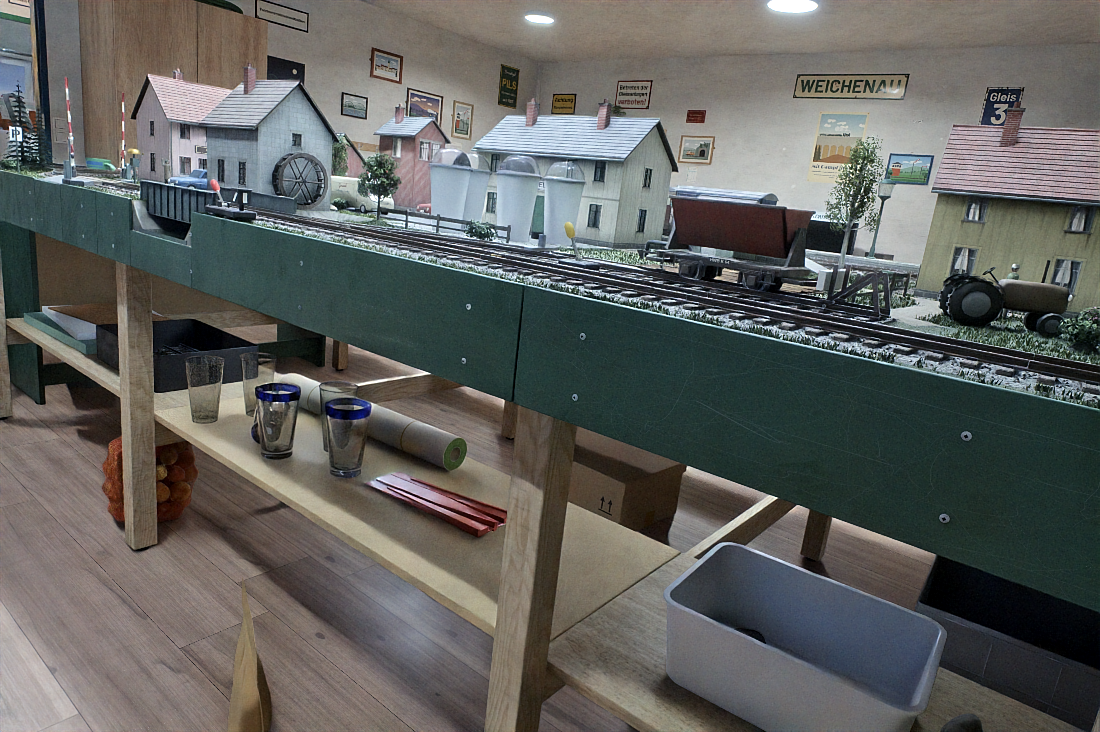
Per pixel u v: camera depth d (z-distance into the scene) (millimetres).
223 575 1637
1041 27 4662
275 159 1599
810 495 578
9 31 8659
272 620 1495
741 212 834
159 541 1749
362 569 1727
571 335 716
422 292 852
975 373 534
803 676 793
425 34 6630
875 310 758
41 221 1695
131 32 4277
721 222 861
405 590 1659
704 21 5448
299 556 1753
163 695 1255
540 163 1643
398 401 3059
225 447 1496
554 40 6710
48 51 4444
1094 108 4910
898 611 928
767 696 828
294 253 1019
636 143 1508
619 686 895
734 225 852
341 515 1258
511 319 765
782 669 807
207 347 2162
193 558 1692
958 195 1145
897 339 601
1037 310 840
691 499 2371
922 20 4802
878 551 2142
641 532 2090
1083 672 1319
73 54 4548
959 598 1754
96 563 1627
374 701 1298
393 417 1593
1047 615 1647
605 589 1115
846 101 5920
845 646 968
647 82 7066
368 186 1353
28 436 2274
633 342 670
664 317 645
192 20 4524
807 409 571
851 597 961
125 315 1545
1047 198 1071
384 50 6327
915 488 527
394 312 890
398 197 2248
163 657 1350
